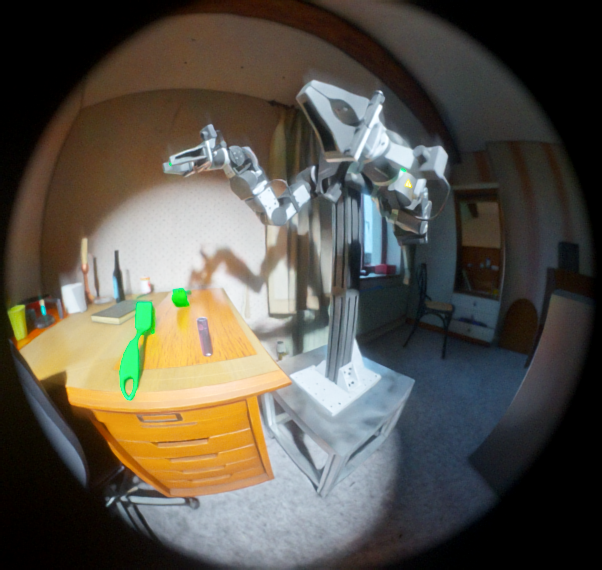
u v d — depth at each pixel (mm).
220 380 210
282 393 481
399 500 227
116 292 467
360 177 380
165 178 674
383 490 306
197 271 861
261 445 290
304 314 1140
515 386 469
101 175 425
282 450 585
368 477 395
